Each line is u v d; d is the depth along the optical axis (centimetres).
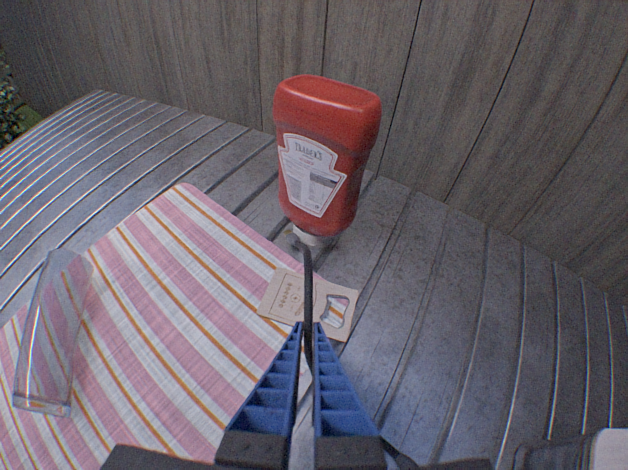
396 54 35.2
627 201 25.1
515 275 27.6
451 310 24.6
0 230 26.8
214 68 54.6
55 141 43.2
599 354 20.2
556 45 20.9
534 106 28.4
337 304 24.5
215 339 21.5
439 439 17.7
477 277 27.3
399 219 33.9
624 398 15.8
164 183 34.2
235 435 6.9
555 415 16.7
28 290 21.6
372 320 23.8
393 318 23.9
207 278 25.2
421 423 17.8
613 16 12.7
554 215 36.0
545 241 40.0
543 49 22.5
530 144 32.3
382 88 40.6
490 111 33.6
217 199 32.6
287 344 14.7
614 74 17.5
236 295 24.4
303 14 36.7
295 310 23.4
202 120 46.2
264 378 10.7
